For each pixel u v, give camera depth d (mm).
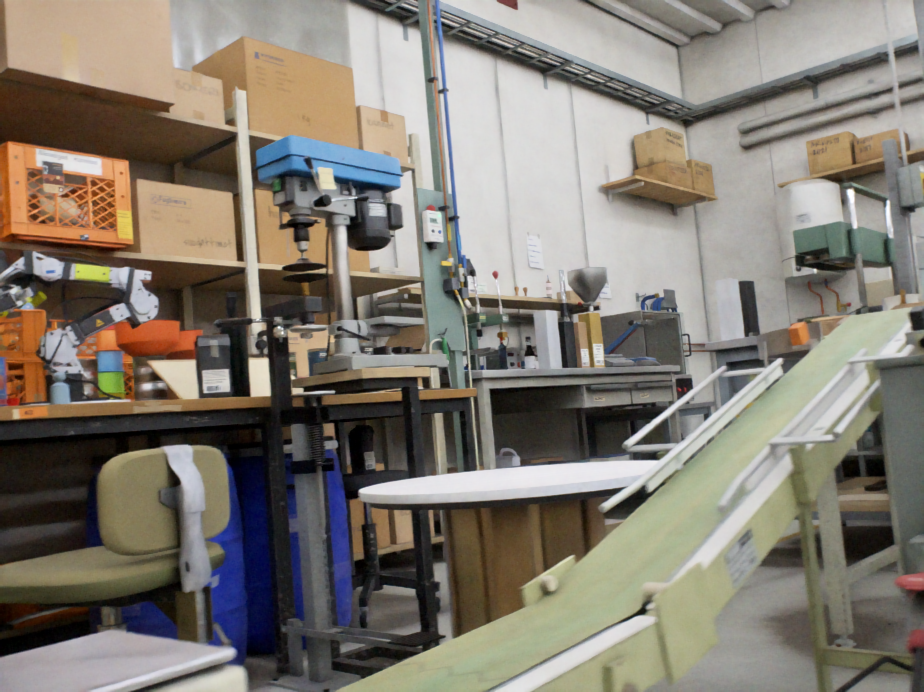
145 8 3235
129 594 1746
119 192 3095
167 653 882
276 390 2401
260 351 3460
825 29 6759
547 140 6061
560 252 6018
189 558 1812
